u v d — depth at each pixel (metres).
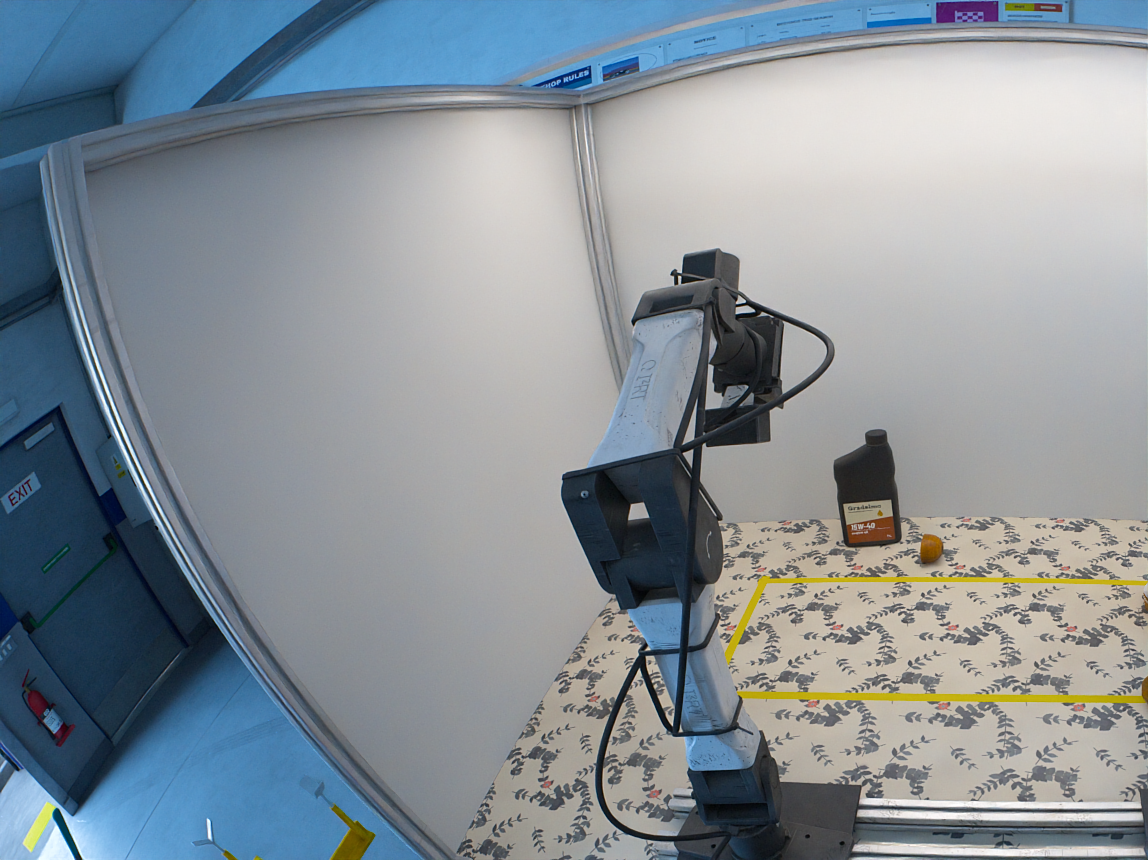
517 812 0.765
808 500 1.297
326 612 0.492
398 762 0.611
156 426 0.227
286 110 0.189
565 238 0.780
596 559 0.447
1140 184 0.837
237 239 0.235
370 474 0.532
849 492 1.153
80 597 1.319
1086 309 1.010
